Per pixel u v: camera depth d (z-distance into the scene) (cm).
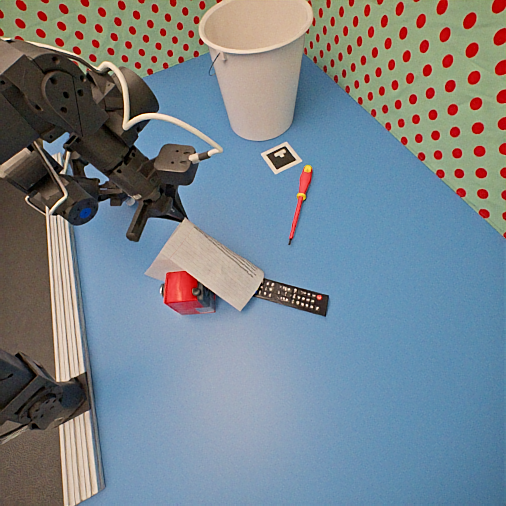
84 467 44.3
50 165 39.8
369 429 44.0
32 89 21.7
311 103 83.3
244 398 48.1
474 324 49.5
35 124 23.6
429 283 53.9
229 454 44.5
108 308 59.0
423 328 50.2
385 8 60.2
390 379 47.0
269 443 44.6
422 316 51.2
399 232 59.8
